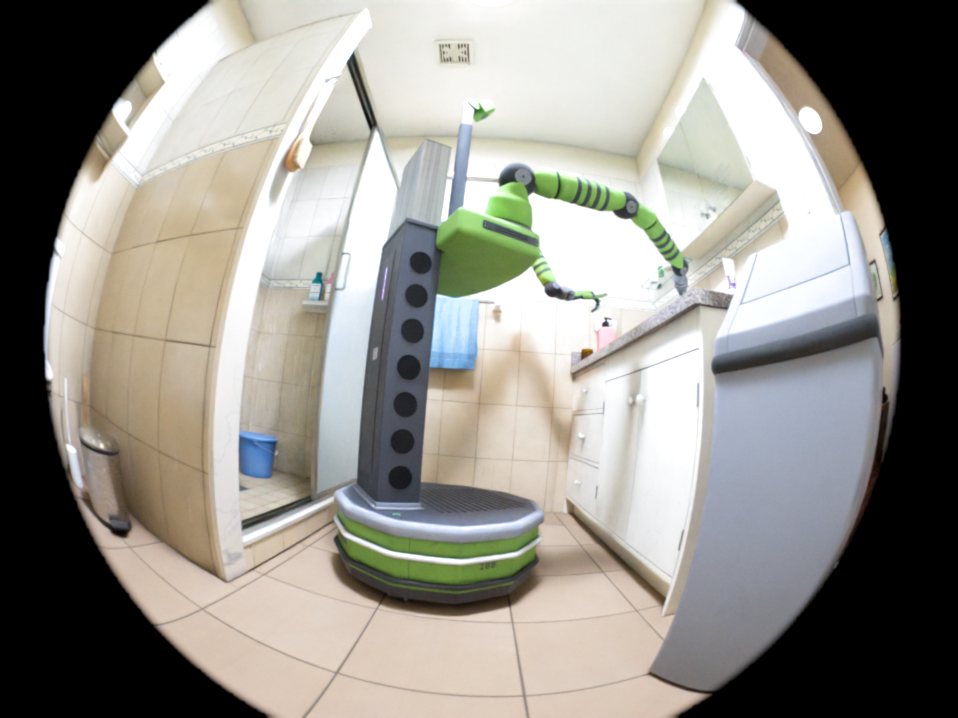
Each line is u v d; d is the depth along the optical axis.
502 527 0.837
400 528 0.784
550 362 2.139
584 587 0.914
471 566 0.790
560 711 0.310
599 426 1.536
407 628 0.646
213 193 0.816
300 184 2.440
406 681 0.419
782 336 0.365
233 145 0.853
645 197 2.295
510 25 1.416
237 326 0.782
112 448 0.540
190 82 0.917
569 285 2.229
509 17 1.353
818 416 0.279
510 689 0.410
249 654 0.334
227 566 0.621
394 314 0.982
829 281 0.294
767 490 0.338
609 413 1.425
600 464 1.449
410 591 0.763
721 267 1.396
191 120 0.925
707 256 1.523
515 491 1.997
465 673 0.471
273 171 0.832
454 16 1.367
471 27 1.453
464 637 0.629
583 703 0.325
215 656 0.248
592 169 2.415
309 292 2.258
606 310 2.194
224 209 0.800
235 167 0.831
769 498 0.329
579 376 1.982
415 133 2.460
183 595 0.410
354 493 1.015
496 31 1.474
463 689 0.410
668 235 1.241
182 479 0.656
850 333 0.231
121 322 0.749
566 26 1.358
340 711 0.260
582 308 2.199
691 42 1.147
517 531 0.851
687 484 0.738
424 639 0.603
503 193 1.060
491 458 2.039
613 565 1.079
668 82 1.578
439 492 1.193
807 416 0.300
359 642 0.539
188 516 0.635
